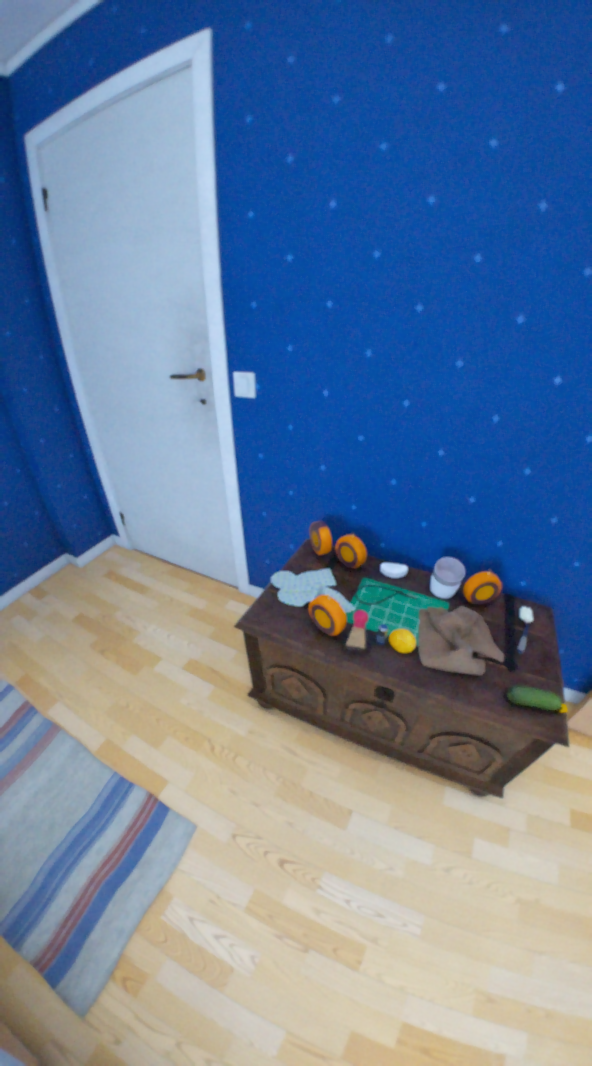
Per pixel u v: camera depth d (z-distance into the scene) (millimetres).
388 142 620
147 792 1011
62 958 610
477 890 795
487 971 627
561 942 652
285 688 1130
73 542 1894
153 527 1900
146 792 1010
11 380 1329
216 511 1598
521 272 678
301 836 938
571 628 1126
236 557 1695
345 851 904
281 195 782
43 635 1535
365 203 724
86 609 1694
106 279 1145
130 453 1642
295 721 1258
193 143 763
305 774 1097
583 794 984
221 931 724
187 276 1024
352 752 1162
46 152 903
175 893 791
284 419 1185
